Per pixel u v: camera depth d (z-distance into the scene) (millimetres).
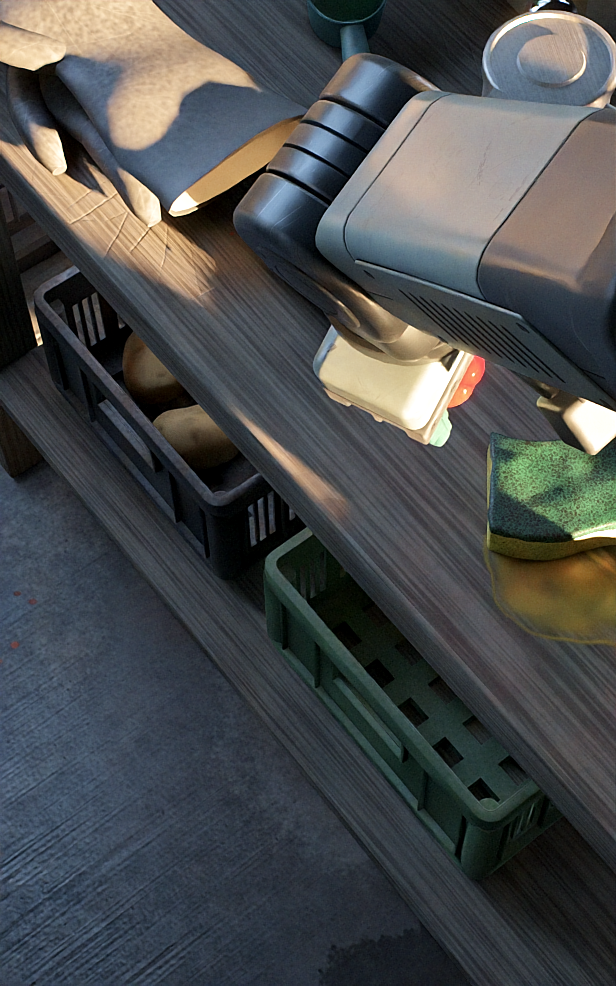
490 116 474
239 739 1734
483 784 1492
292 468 986
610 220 383
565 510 939
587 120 431
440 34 1162
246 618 1582
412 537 961
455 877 1454
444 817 1425
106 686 1766
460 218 452
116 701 1757
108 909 1647
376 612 1584
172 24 1110
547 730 901
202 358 1026
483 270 429
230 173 1065
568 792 887
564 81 962
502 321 434
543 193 425
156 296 1051
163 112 1059
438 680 1547
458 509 971
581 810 886
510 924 1434
